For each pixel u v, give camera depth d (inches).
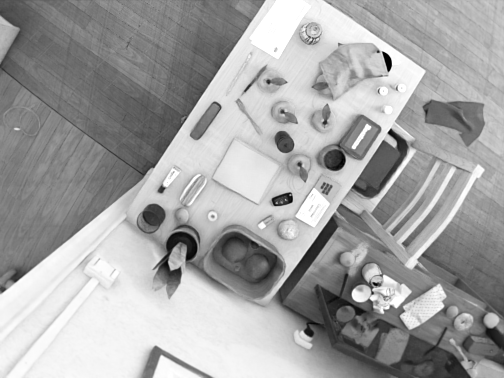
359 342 48.17
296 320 62.17
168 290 46.96
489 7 91.48
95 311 37.41
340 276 63.91
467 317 62.51
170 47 91.13
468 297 72.22
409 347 54.74
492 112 90.70
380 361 45.36
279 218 61.12
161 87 90.85
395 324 63.60
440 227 52.96
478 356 63.26
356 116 61.29
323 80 59.04
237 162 60.33
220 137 61.51
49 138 90.46
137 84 90.88
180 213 59.29
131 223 61.09
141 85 90.87
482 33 91.28
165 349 38.24
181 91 90.83
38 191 90.06
